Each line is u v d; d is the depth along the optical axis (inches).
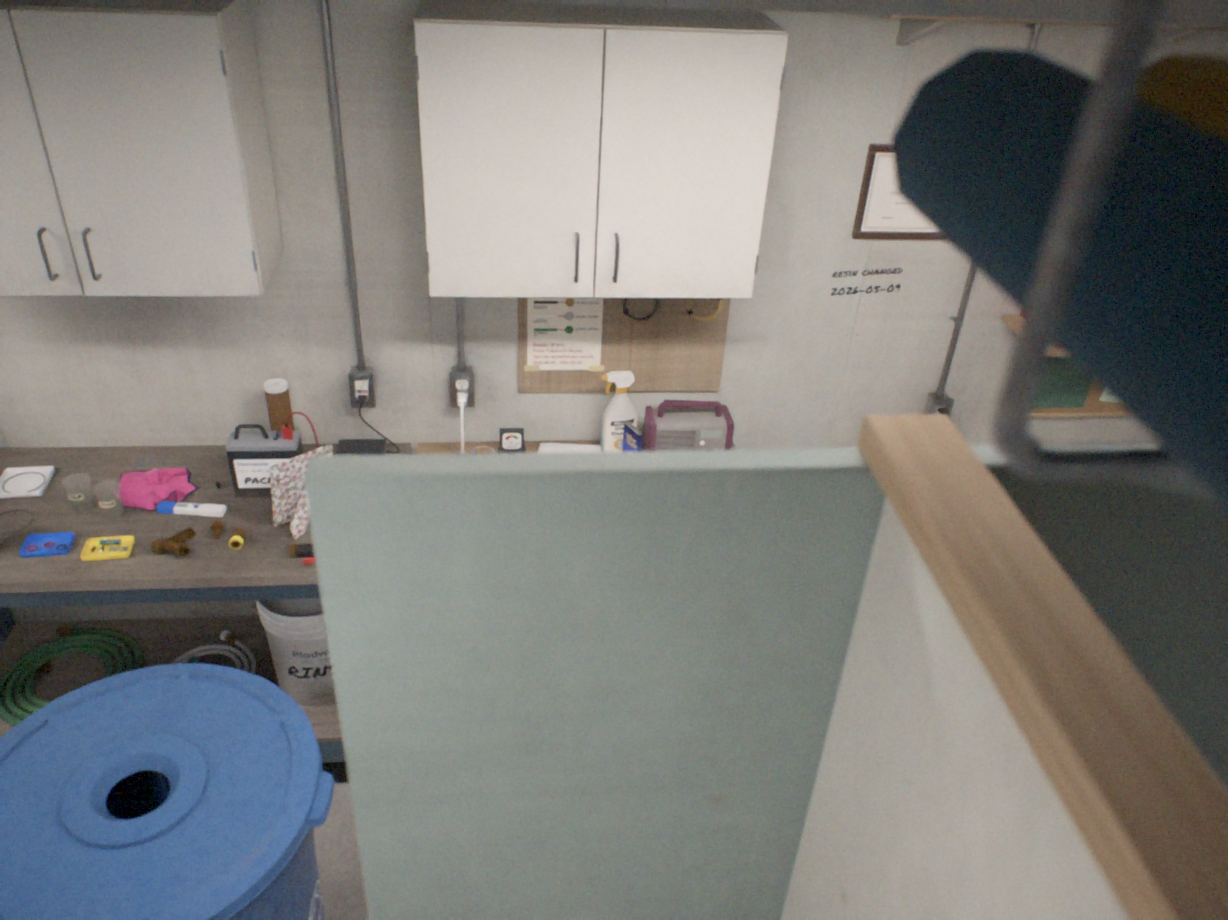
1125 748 25.63
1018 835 29.97
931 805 36.07
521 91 84.01
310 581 96.03
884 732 40.43
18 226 86.06
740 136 88.00
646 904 54.29
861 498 39.97
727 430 111.02
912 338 115.19
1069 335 19.59
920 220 106.72
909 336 115.00
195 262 89.40
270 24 90.09
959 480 35.84
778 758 48.51
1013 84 23.74
